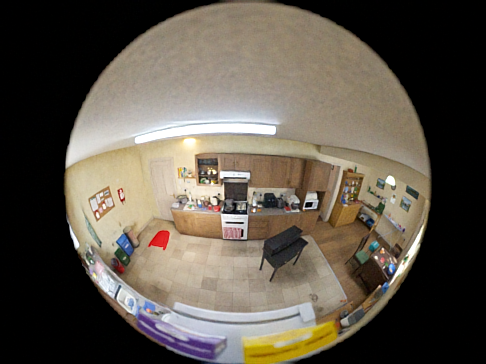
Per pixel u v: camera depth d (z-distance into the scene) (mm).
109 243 956
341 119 385
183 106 407
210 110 536
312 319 166
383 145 403
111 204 1321
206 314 226
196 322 171
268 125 898
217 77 214
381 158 872
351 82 109
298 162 2433
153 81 140
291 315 225
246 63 156
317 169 2231
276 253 1638
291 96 314
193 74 177
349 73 84
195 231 2643
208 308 1052
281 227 2694
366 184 3135
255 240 2856
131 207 2097
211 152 2587
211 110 538
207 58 125
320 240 2677
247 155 2340
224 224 2544
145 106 269
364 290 669
